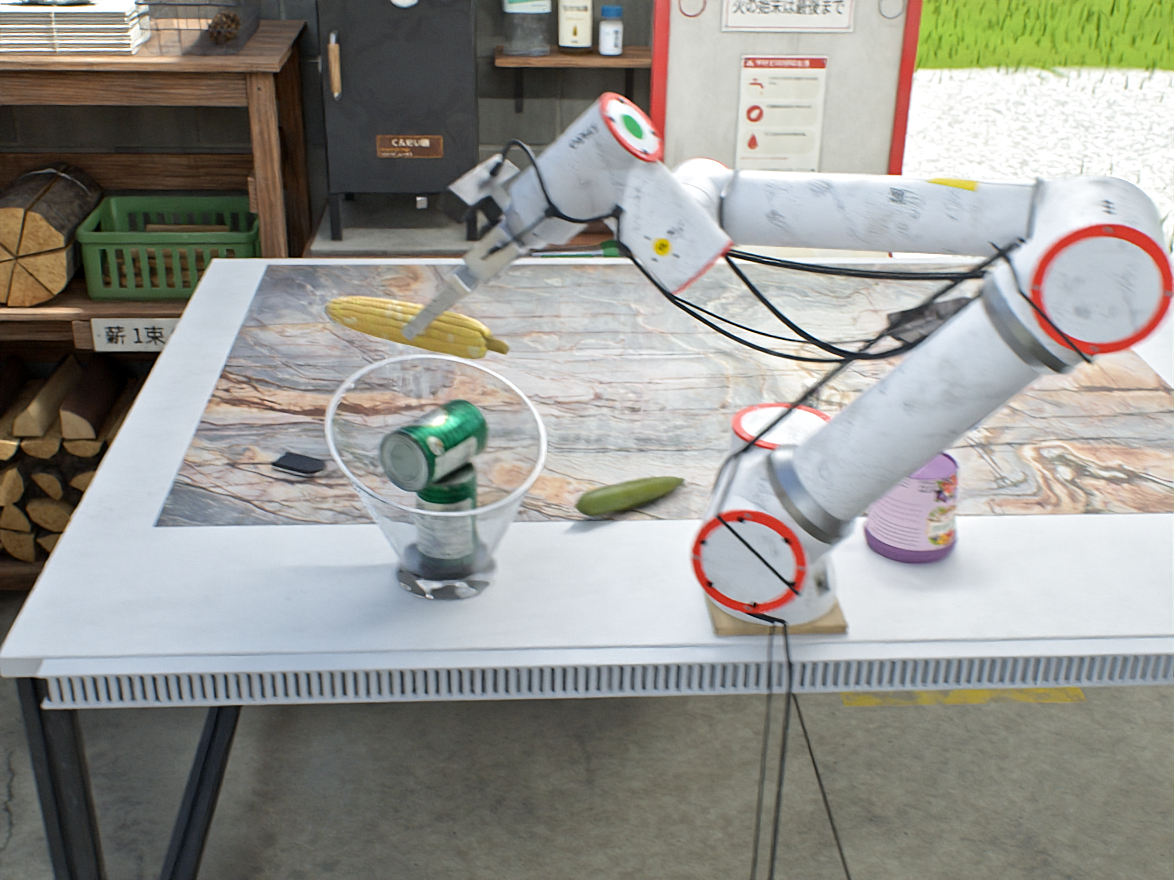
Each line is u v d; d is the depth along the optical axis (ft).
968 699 9.816
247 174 10.404
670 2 9.274
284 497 6.051
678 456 6.468
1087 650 5.159
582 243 9.903
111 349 9.540
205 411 6.803
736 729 9.471
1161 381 7.343
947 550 5.666
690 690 5.115
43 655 4.994
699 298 8.313
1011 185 4.469
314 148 10.456
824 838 8.542
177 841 7.374
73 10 8.643
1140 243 3.832
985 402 4.215
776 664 5.077
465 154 9.289
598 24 10.162
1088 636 5.228
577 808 8.741
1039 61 29.854
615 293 8.362
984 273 4.414
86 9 8.660
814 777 9.045
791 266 4.570
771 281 8.599
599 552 5.697
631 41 10.228
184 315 7.927
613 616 5.283
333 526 5.845
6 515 10.203
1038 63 29.893
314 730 9.377
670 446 6.559
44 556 10.471
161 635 5.117
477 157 9.818
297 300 8.160
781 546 4.542
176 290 9.609
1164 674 5.215
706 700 9.751
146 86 8.817
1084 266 3.899
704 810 8.746
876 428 4.347
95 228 10.074
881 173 9.864
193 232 9.442
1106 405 7.061
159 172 10.362
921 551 5.619
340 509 5.967
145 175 10.367
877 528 5.689
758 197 4.644
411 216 10.062
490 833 8.527
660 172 4.423
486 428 5.314
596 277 8.605
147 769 8.994
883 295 8.416
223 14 9.312
